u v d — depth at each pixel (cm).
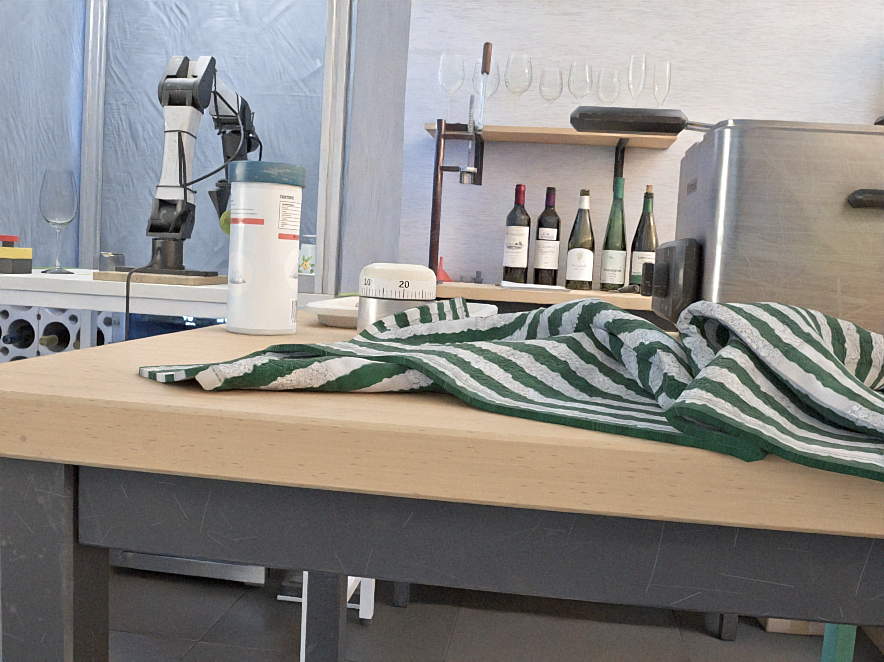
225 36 215.7
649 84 252.6
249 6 214.6
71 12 209.9
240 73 216.4
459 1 258.0
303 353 46.7
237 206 65.6
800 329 38.2
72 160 215.7
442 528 37.5
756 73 248.2
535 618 229.0
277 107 215.4
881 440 34.0
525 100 257.8
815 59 245.6
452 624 222.4
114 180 223.2
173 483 39.0
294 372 39.5
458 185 262.7
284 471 34.6
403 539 37.8
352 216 156.9
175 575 244.1
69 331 258.2
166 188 169.6
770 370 36.2
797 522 32.0
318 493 38.1
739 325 37.1
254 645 203.6
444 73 260.4
